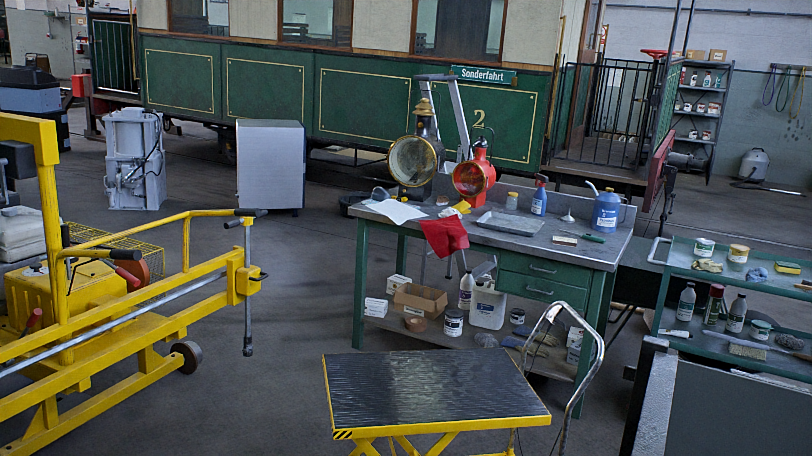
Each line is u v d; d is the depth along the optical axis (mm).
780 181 9011
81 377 2373
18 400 2155
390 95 5931
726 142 9193
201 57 6822
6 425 2769
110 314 2439
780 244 6176
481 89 5525
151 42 7087
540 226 3155
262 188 5722
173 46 6959
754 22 8674
